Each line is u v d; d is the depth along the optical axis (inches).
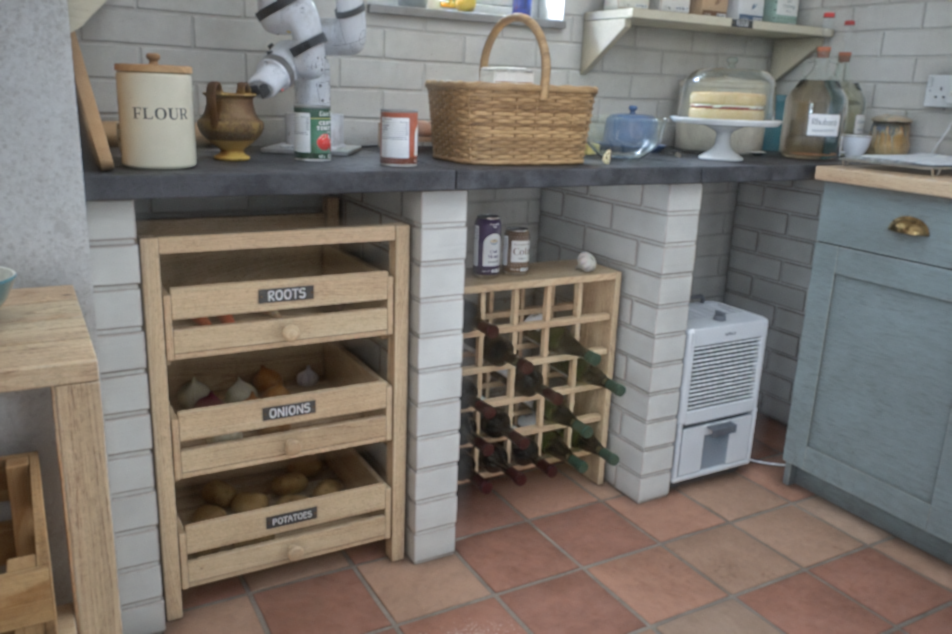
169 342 58.90
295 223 78.84
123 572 60.10
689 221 78.94
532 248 97.21
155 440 60.05
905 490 78.11
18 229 33.18
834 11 100.58
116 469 57.86
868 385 80.48
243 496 74.24
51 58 32.24
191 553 68.53
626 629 65.65
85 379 25.21
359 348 79.74
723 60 104.41
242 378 79.32
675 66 100.84
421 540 72.78
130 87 53.23
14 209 32.93
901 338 76.94
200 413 61.37
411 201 65.89
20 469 33.44
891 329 77.74
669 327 81.24
